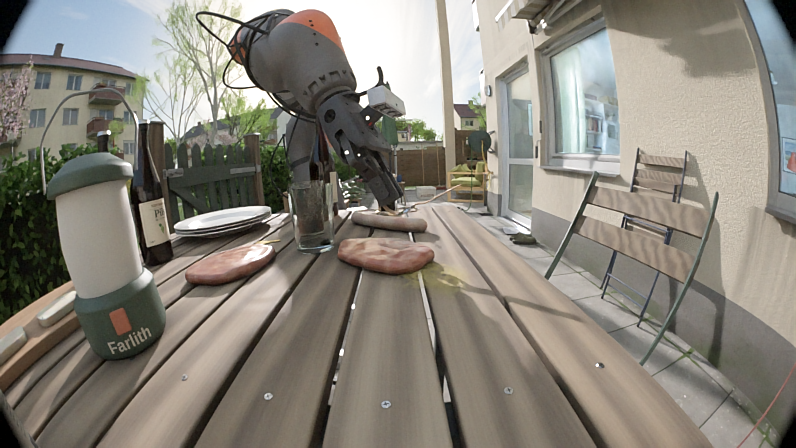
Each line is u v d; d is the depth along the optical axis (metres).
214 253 0.406
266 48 0.315
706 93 0.575
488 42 3.420
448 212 0.664
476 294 0.257
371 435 0.112
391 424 0.120
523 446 0.095
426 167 7.933
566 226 2.190
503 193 3.911
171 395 0.112
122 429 0.067
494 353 0.170
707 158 0.683
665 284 1.038
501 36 2.933
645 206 0.450
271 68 0.332
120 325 0.122
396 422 0.121
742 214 0.487
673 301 0.957
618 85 1.259
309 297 0.263
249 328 0.203
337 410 0.129
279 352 0.176
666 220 0.382
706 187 0.719
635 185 1.224
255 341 0.194
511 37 2.666
